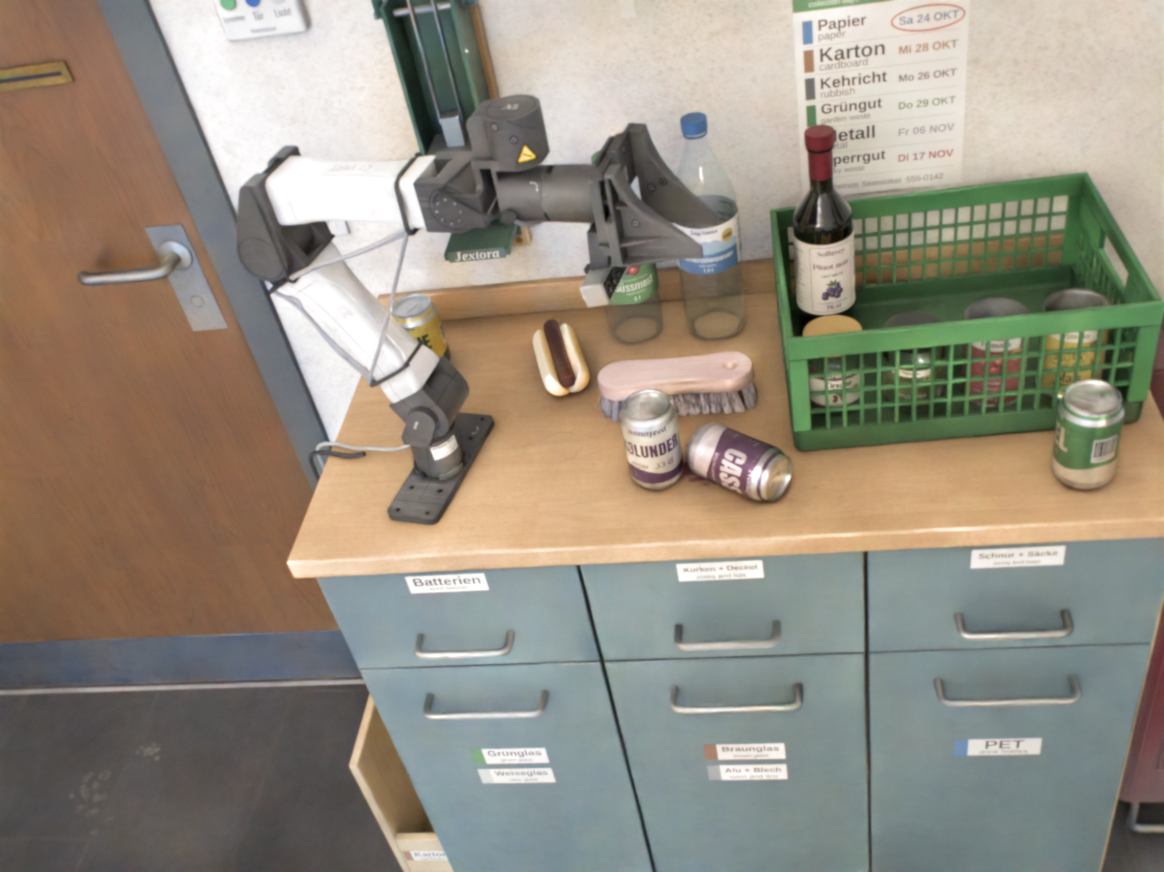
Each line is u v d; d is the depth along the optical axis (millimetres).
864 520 1282
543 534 1350
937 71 1438
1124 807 1914
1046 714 1464
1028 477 1291
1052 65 1425
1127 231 1564
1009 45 1414
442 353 1606
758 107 1496
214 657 2386
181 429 1968
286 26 1457
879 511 1289
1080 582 1303
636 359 1586
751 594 1366
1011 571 1301
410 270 1712
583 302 1697
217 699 2427
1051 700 1387
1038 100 1456
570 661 1487
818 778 1602
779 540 1285
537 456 1461
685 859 1777
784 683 1471
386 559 1366
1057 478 1282
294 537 2123
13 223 1721
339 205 1206
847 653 1425
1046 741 1501
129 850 2174
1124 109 1454
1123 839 1873
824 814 1660
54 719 2460
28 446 2029
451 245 1571
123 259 1746
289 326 1801
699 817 1695
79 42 1522
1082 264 1500
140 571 2227
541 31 1456
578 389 1521
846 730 1524
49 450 2031
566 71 1487
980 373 1357
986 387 1305
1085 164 1507
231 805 2214
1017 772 1551
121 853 2172
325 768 2245
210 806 2221
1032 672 1413
